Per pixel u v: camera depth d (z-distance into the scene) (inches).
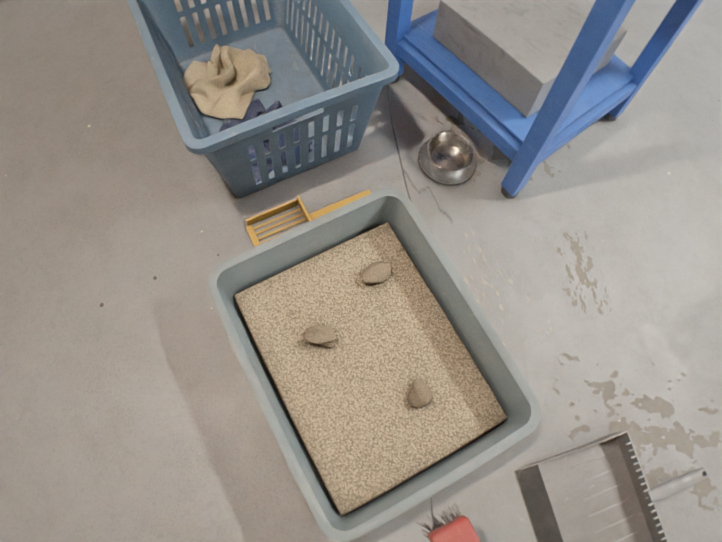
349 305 34.42
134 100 43.57
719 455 32.29
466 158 41.18
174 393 33.32
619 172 41.91
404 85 44.89
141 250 37.54
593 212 40.12
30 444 31.38
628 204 40.59
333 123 35.47
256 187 39.02
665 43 34.52
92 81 44.54
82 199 39.24
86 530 29.40
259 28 46.54
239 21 44.85
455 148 41.89
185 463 31.50
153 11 39.84
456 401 31.99
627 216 40.10
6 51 46.38
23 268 36.62
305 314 34.07
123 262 37.09
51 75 44.90
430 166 40.07
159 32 41.46
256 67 42.92
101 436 31.90
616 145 43.13
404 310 34.38
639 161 42.53
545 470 31.77
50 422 32.07
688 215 40.43
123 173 40.32
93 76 44.80
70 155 41.01
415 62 39.34
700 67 48.31
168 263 37.17
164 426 32.40
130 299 35.92
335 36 37.83
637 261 38.43
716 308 36.96
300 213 39.17
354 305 34.43
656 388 34.28
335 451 30.54
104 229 38.18
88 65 45.41
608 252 38.66
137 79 44.63
